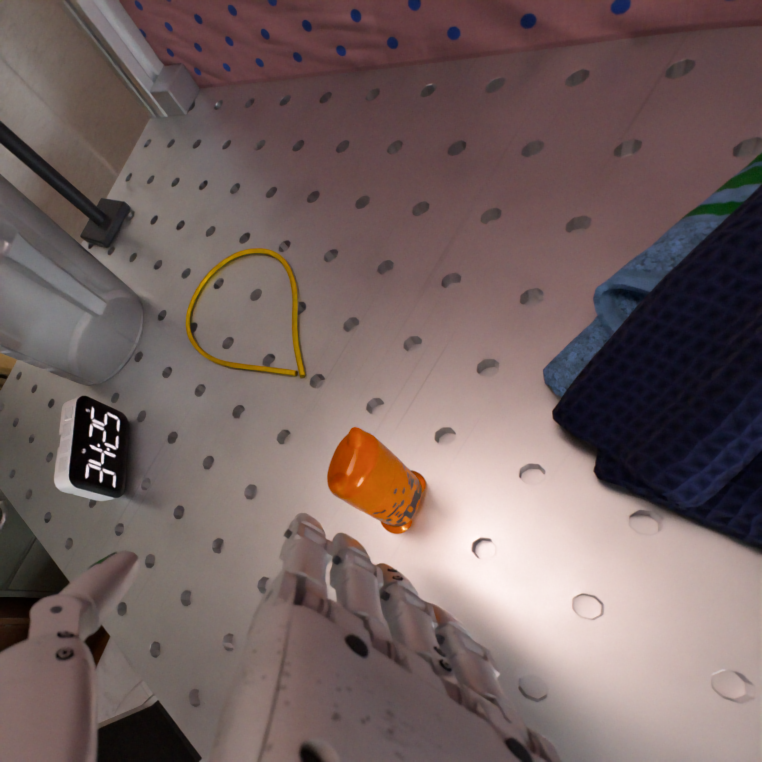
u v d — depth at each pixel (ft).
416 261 1.114
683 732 0.673
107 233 1.909
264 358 1.307
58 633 0.334
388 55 1.294
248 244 1.463
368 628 0.401
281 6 1.335
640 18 0.937
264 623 0.344
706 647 0.682
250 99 1.666
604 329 0.814
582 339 0.833
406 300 1.102
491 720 0.344
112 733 2.078
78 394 1.771
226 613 1.151
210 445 1.327
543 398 0.884
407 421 1.022
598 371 0.750
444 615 0.541
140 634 1.287
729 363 0.612
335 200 1.309
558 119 1.012
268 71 1.587
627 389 0.713
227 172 1.622
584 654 0.753
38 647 0.318
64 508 1.631
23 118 3.675
